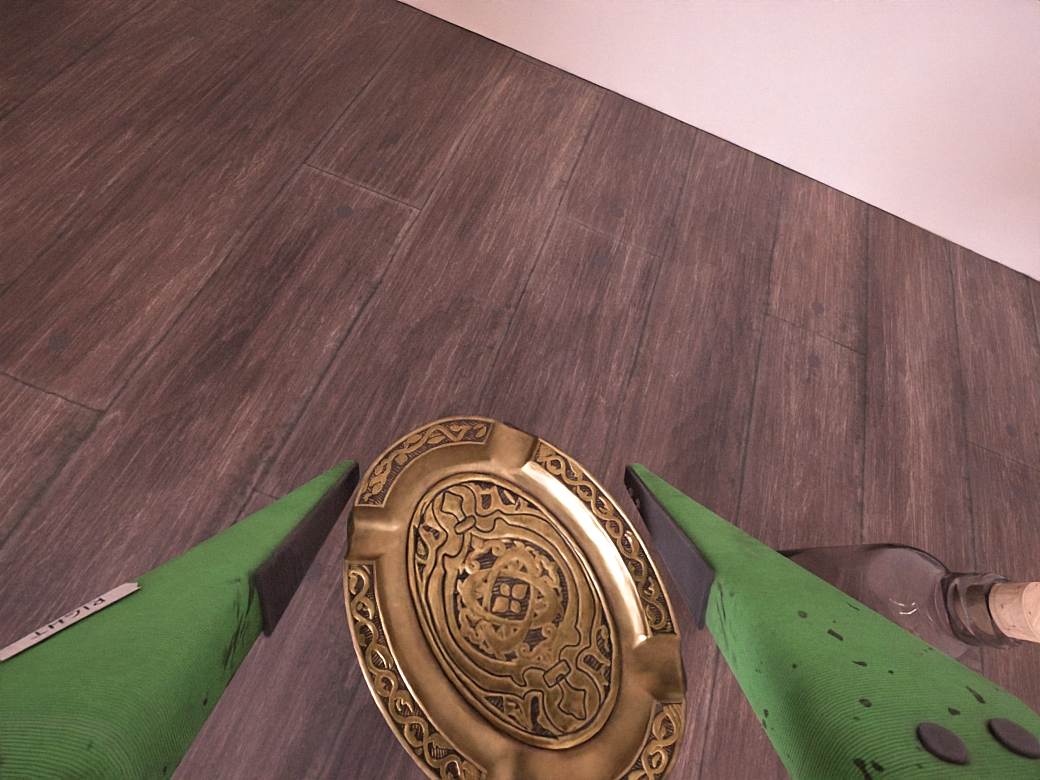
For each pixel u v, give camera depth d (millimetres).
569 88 303
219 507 174
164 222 212
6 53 229
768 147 309
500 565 109
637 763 92
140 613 62
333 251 223
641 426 221
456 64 290
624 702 99
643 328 242
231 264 211
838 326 271
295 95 255
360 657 96
